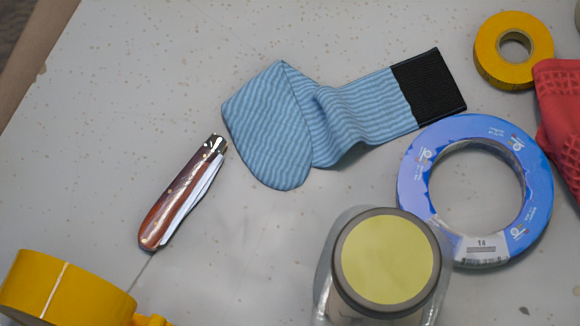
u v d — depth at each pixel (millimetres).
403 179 1081
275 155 1098
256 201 1093
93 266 1075
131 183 1096
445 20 1142
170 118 1113
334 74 1126
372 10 1143
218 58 1129
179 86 1121
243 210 1090
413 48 1134
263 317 1065
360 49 1133
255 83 1105
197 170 1087
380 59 1130
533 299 1072
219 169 1100
